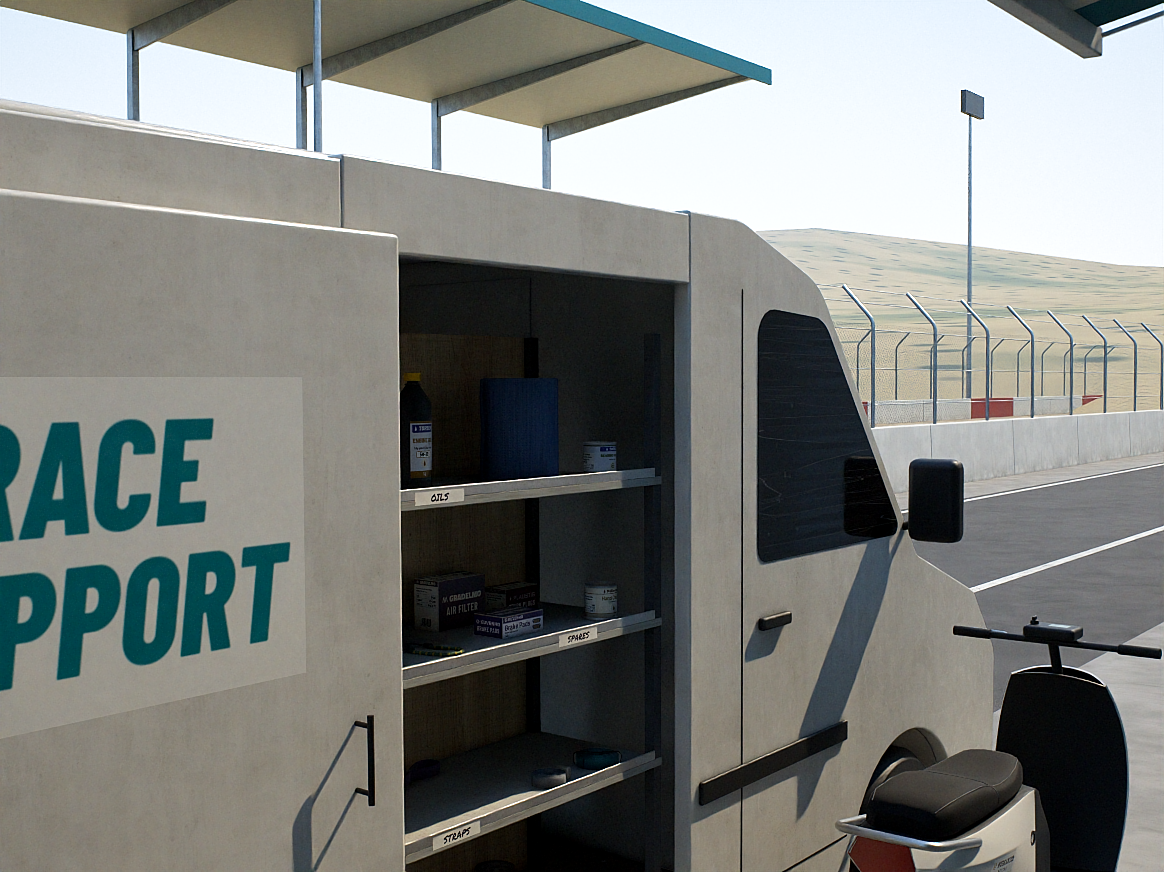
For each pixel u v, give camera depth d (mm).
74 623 1880
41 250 1829
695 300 3213
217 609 2073
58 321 1852
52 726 1856
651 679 3230
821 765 3777
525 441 3048
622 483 3100
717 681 3330
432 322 3961
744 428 3404
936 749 4488
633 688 3541
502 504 3399
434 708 3220
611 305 3543
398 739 2389
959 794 3246
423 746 3193
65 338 1861
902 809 3205
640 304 3483
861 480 3928
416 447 2761
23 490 1816
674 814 3276
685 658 3237
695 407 3223
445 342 3222
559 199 2798
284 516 2174
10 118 1845
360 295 2294
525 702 3487
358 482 2300
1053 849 4041
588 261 2881
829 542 3778
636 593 3524
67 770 1876
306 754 2221
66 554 1869
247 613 2119
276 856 2175
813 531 3702
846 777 3902
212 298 2054
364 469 2311
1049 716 4088
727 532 3351
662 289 3437
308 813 2227
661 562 3469
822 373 3723
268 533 2149
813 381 3683
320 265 2222
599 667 3612
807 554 3682
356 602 2303
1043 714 4101
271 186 2206
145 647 1973
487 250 2626
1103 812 3993
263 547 2141
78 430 1879
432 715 3215
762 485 3478
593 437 3598
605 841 3620
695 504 3233
